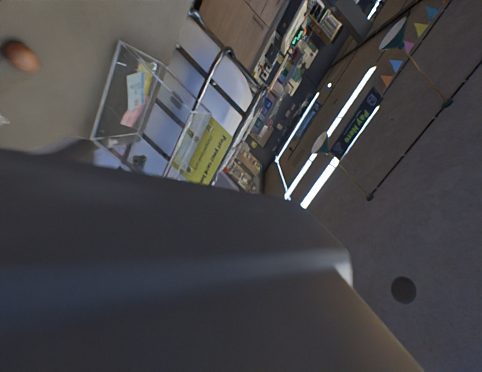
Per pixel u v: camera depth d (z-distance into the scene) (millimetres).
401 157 2175
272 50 2011
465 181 1482
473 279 1173
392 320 1456
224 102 797
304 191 4305
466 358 1044
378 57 4333
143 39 419
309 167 4796
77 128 381
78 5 277
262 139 15043
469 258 1237
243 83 827
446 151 1745
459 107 1850
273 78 2414
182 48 738
